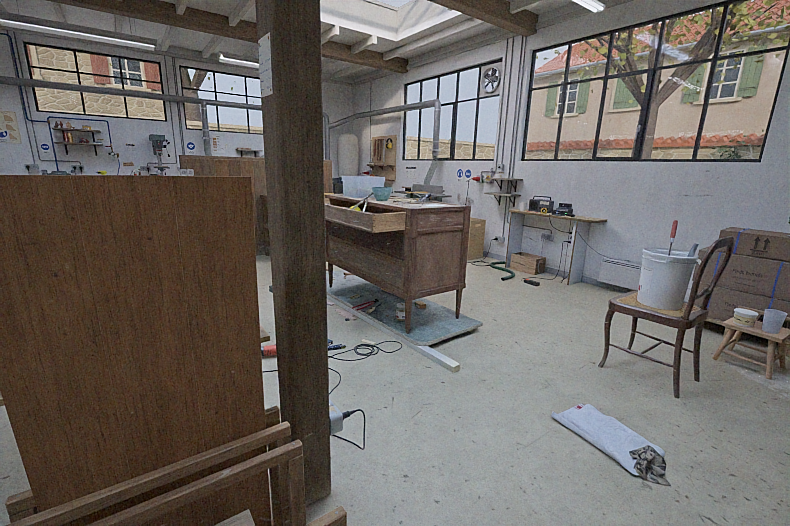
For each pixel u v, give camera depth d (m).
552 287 4.077
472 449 1.678
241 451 0.992
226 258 0.857
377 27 5.165
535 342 2.751
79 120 5.445
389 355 2.500
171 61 5.927
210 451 0.956
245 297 0.908
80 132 5.481
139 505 0.799
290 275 1.129
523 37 4.517
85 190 0.677
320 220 1.147
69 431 0.768
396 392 2.090
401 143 6.768
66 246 0.683
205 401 0.922
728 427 1.869
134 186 0.718
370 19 5.080
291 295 1.146
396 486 1.471
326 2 4.692
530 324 3.073
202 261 0.828
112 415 0.807
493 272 4.610
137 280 0.765
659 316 2.102
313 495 1.375
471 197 5.531
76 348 0.735
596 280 4.173
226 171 4.645
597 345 2.730
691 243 3.424
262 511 1.123
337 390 2.092
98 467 0.820
